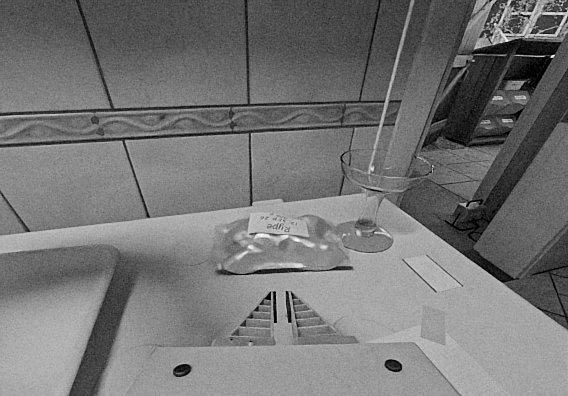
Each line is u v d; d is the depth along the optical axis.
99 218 0.555
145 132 0.478
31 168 0.463
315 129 0.562
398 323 0.301
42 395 0.229
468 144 3.253
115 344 0.273
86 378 0.244
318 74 0.493
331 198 0.554
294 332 0.149
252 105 0.499
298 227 0.367
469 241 1.639
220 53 0.433
